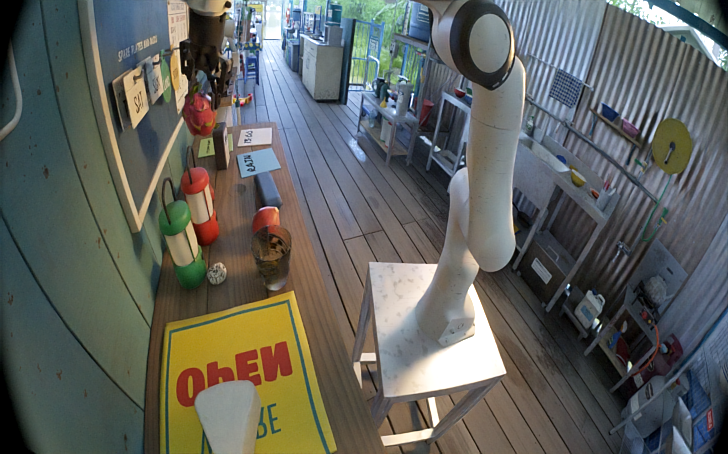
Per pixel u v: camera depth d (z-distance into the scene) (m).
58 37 0.112
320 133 3.273
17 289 0.070
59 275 0.135
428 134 3.072
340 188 2.437
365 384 1.211
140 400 0.258
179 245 0.386
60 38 0.116
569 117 1.793
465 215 0.514
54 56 0.112
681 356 0.804
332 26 3.681
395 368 0.609
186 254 0.404
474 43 0.280
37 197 0.106
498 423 1.125
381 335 0.671
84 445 0.111
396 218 2.286
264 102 3.855
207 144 0.854
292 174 2.452
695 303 0.801
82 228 0.188
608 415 1.093
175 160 0.631
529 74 2.106
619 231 1.474
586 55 1.517
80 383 0.136
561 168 1.858
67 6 0.115
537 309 1.766
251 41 4.165
